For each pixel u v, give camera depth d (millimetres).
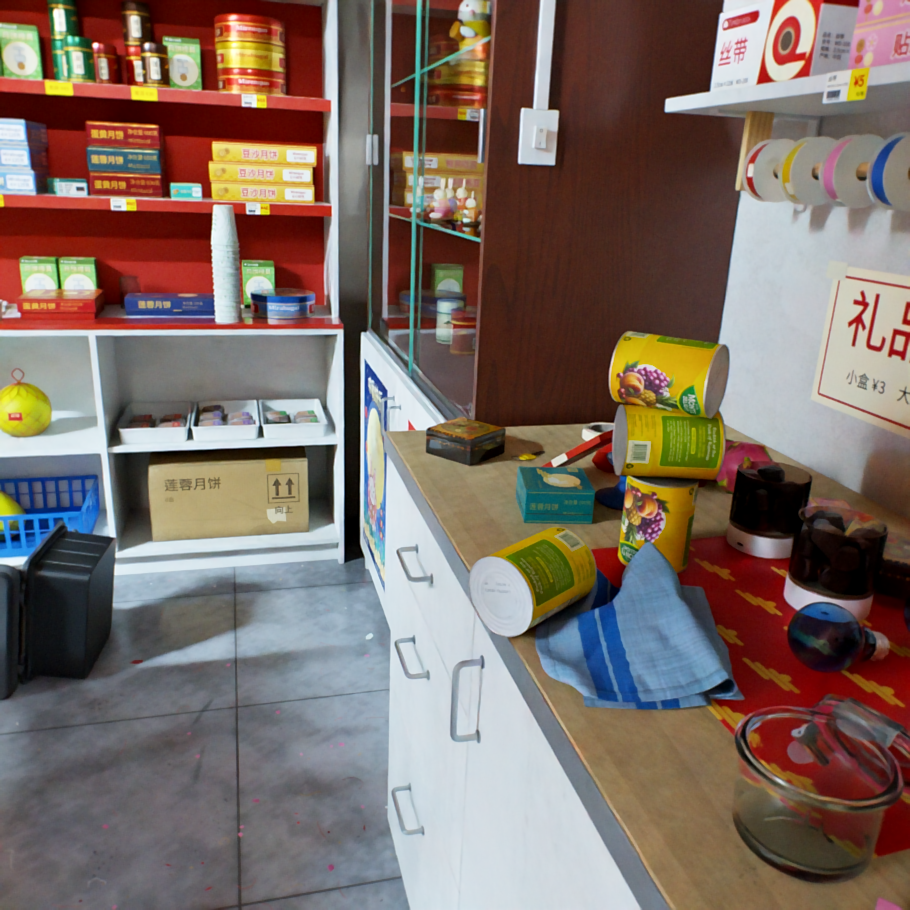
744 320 1411
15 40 2322
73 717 1968
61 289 2556
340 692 2108
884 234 1100
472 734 916
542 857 731
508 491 1108
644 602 745
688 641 706
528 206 1318
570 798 660
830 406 1209
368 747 1910
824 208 1209
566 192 1326
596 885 616
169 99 2340
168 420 2660
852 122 1147
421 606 1192
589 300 1397
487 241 1319
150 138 2377
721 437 842
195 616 2434
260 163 2464
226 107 2596
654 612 740
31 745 1868
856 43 914
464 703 976
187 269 2722
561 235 1347
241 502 2706
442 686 1084
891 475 1107
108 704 2021
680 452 844
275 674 2171
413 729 1294
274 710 2026
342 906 1493
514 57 1239
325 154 2661
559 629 752
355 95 2691
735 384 1445
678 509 864
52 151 2515
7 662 1970
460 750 1005
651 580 767
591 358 1433
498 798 856
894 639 779
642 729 635
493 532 977
